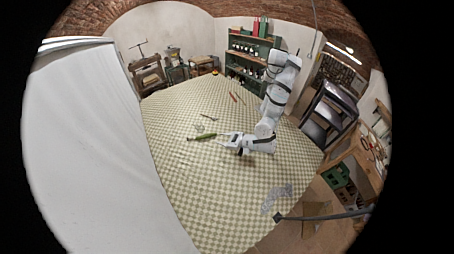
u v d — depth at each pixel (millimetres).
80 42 163
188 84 1511
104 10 525
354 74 1202
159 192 559
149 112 1190
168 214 471
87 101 251
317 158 679
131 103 913
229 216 542
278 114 542
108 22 954
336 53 1417
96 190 160
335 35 607
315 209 848
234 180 687
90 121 245
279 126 938
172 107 1205
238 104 1161
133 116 804
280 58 415
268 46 1560
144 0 1005
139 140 718
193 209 584
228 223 514
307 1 372
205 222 528
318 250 422
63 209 52
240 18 1621
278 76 467
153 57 1930
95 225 98
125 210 219
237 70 2303
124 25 1336
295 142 812
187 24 2043
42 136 58
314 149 737
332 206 752
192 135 945
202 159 802
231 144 689
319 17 456
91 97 280
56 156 84
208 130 967
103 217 132
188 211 576
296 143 804
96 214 120
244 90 1332
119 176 294
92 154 207
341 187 770
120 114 550
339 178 801
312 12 473
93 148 220
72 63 162
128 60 1959
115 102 525
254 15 1314
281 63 429
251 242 415
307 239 622
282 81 451
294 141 820
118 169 307
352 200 513
